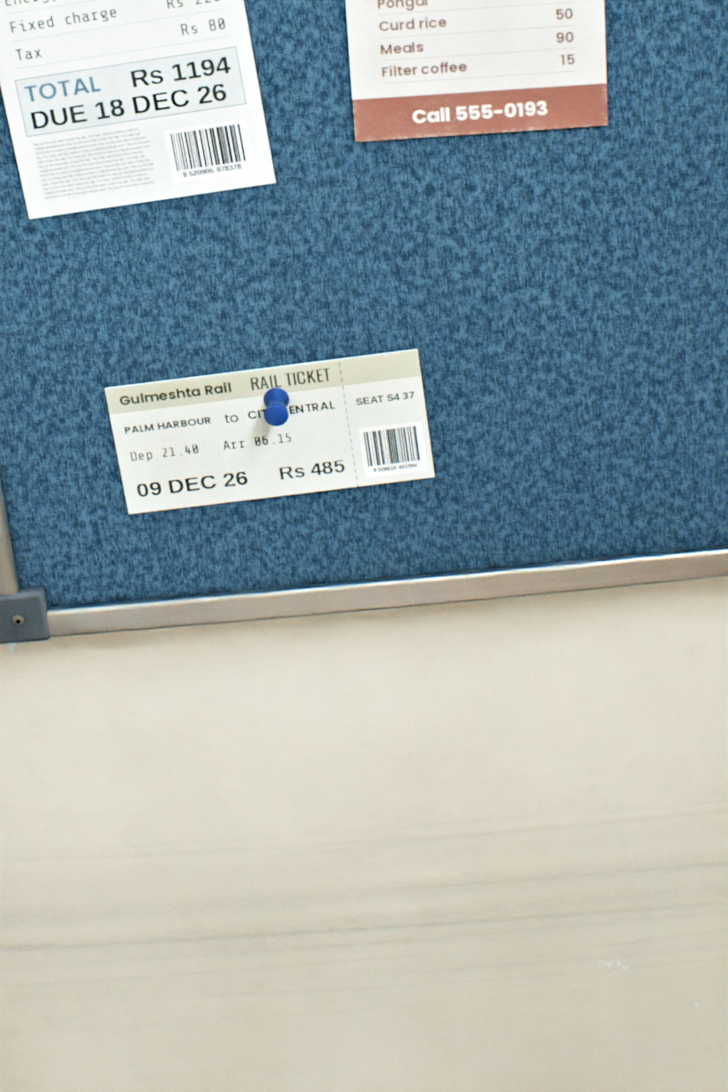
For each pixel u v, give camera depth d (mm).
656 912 1229
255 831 1215
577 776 1198
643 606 1160
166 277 1085
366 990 1252
